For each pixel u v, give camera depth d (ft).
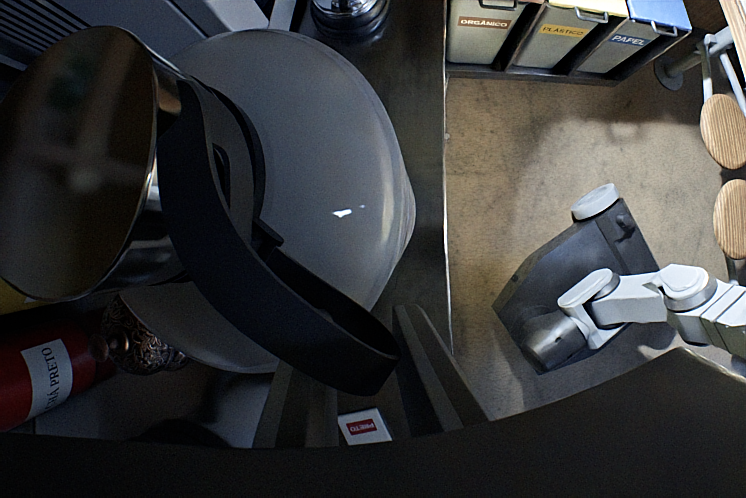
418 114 1.098
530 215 4.102
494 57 4.160
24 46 0.424
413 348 0.187
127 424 0.547
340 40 1.099
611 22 3.237
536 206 4.147
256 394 0.737
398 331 0.228
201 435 0.628
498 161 4.183
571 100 4.633
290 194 0.250
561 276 3.439
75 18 0.415
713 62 5.627
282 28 0.954
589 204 3.698
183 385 0.666
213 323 0.205
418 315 0.244
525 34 3.292
